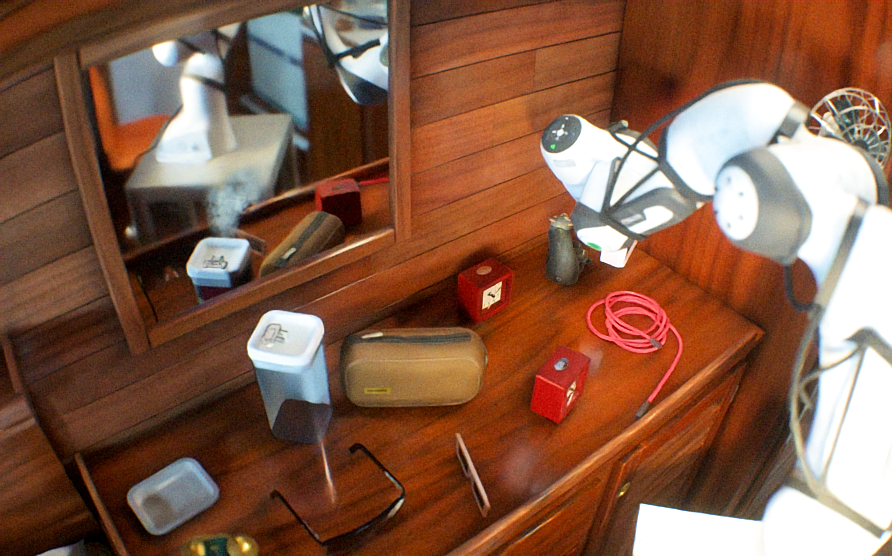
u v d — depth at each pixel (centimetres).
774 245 60.2
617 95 140.7
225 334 108.7
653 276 145.5
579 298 138.8
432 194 123.1
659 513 97.5
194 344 105.4
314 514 97.5
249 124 90.7
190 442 106.0
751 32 109.3
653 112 135.1
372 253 118.3
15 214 73.9
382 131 106.8
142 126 80.1
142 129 80.3
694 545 92.9
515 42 116.1
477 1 105.8
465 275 128.5
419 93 108.9
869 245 53.6
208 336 106.5
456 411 114.7
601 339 129.7
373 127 105.2
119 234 85.7
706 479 163.4
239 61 84.5
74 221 81.0
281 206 101.8
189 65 80.0
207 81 83.0
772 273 126.9
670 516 97.1
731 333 132.2
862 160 62.7
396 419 112.8
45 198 76.2
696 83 123.9
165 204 88.4
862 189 61.0
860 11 89.0
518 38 116.0
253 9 80.5
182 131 84.4
